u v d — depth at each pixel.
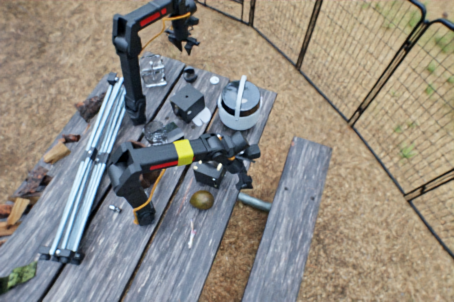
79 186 0.937
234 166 0.852
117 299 0.861
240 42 2.511
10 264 0.900
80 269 0.898
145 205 0.791
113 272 0.900
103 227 0.967
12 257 0.910
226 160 0.825
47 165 1.406
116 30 0.855
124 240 0.950
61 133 1.498
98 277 0.890
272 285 1.181
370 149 1.998
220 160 0.782
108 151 1.044
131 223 0.978
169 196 1.030
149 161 0.632
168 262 0.922
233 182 1.064
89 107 1.519
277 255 1.240
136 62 0.945
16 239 0.936
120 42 0.870
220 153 0.748
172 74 1.312
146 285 0.886
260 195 1.830
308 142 1.524
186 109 1.095
